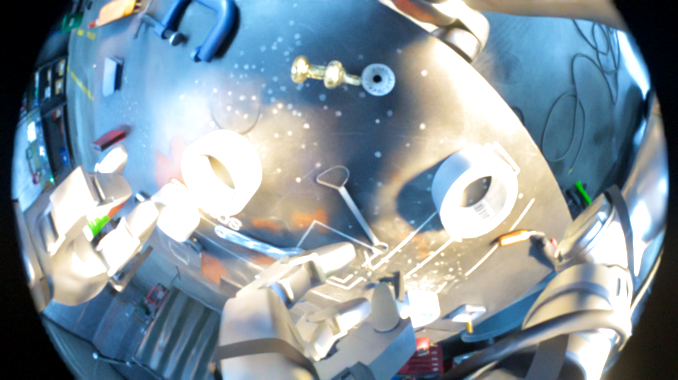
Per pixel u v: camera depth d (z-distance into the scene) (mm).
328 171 261
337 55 188
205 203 255
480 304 423
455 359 2056
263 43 184
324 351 122
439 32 297
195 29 170
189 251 415
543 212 252
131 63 184
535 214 256
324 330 131
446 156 231
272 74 203
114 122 249
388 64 187
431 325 497
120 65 180
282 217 311
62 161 1348
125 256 93
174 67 197
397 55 181
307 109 222
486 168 183
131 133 260
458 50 286
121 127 255
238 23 170
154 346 1365
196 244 379
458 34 262
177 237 321
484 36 251
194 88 215
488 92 182
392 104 209
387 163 246
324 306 459
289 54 191
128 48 167
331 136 236
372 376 65
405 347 78
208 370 1633
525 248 301
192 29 169
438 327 508
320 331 130
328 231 315
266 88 213
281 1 157
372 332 83
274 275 121
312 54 189
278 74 203
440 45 167
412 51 176
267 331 67
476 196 254
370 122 223
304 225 314
